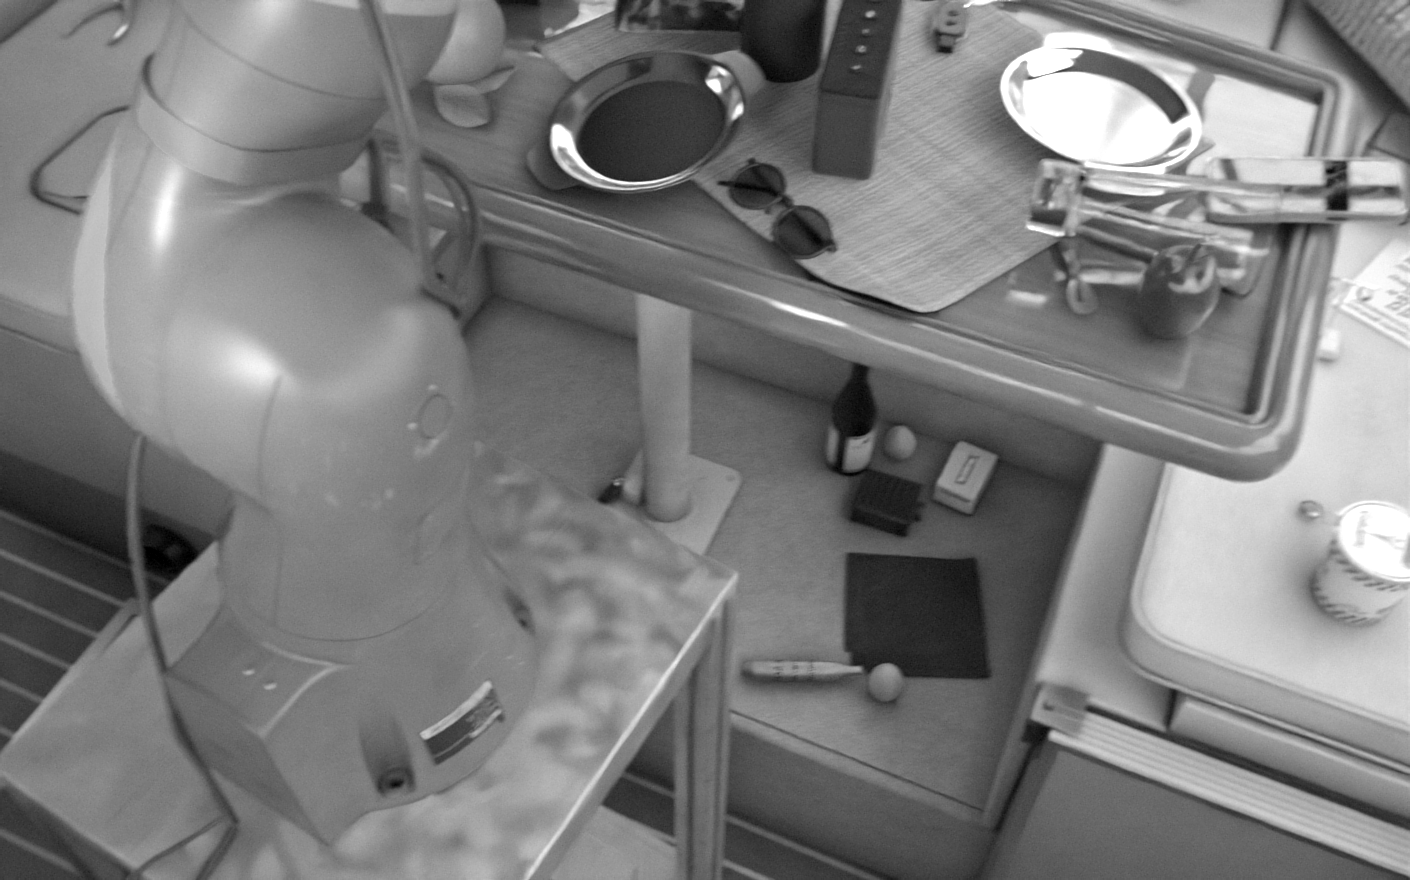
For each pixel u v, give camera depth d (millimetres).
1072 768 1273
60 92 1653
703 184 1162
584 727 1024
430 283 720
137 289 709
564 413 1922
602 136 1195
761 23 1215
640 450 1874
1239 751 1239
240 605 880
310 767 913
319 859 955
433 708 948
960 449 1835
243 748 899
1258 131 1222
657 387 1589
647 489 1756
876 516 1775
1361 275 1467
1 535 2055
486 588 975
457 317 805
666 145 1174
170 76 677
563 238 1108
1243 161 1171
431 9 674
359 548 783
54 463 1820
